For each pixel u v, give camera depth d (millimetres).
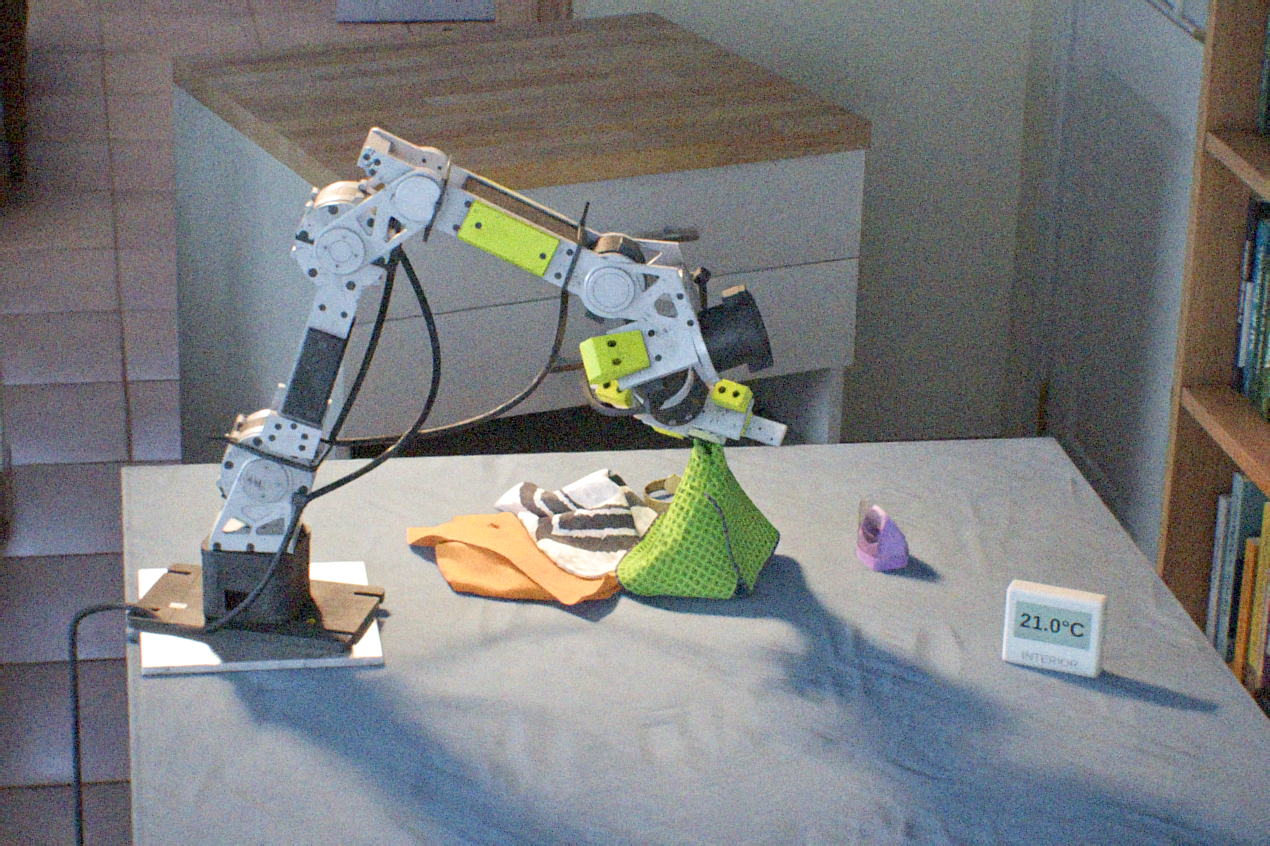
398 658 2907
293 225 4199
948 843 2613
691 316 2819
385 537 3163
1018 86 5386
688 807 2657
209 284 4536
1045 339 5311
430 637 2950
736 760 2739
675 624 2993
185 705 2805
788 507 3266
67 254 6654
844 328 4449
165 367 6046
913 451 3421
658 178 4232
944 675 2908
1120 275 4950
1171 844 2623
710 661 2921
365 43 4648
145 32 8373
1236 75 3659
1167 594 3091
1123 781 2724
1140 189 4844
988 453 3423
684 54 4644
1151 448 4833
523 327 4213
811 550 3165
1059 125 5185
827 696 2860
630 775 2707
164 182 7144
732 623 2999
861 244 5437
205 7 8642
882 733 2795
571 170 4154
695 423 2947
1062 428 5259
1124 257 4928
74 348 6128
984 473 3369
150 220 6885
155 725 2767
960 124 5392
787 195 4334
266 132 4243
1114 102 4959
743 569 3056
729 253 4322
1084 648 2902
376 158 2782
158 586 2991
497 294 4178
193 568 3032
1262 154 3589
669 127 4284
